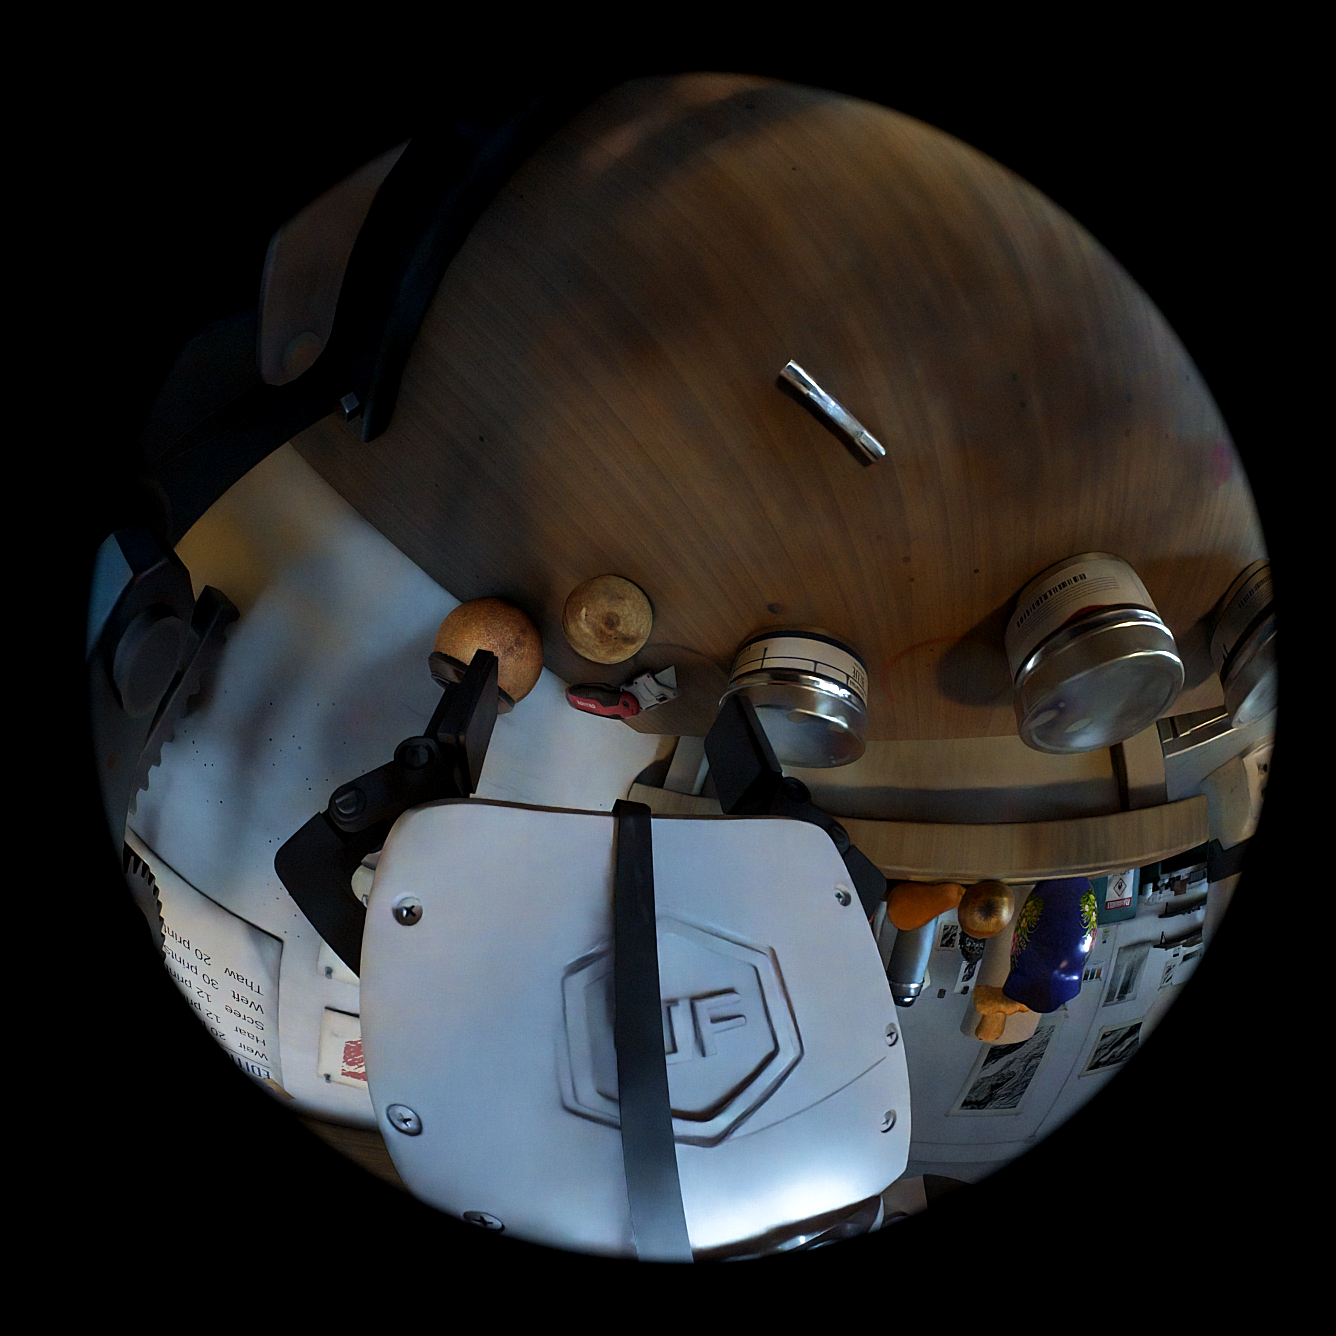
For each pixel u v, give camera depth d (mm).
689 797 359
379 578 234
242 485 105
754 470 108
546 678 370
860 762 306
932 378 58
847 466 94
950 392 58
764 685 153
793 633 165
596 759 410
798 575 142
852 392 72
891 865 203
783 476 106
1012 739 215
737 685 166
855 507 105
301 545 170
